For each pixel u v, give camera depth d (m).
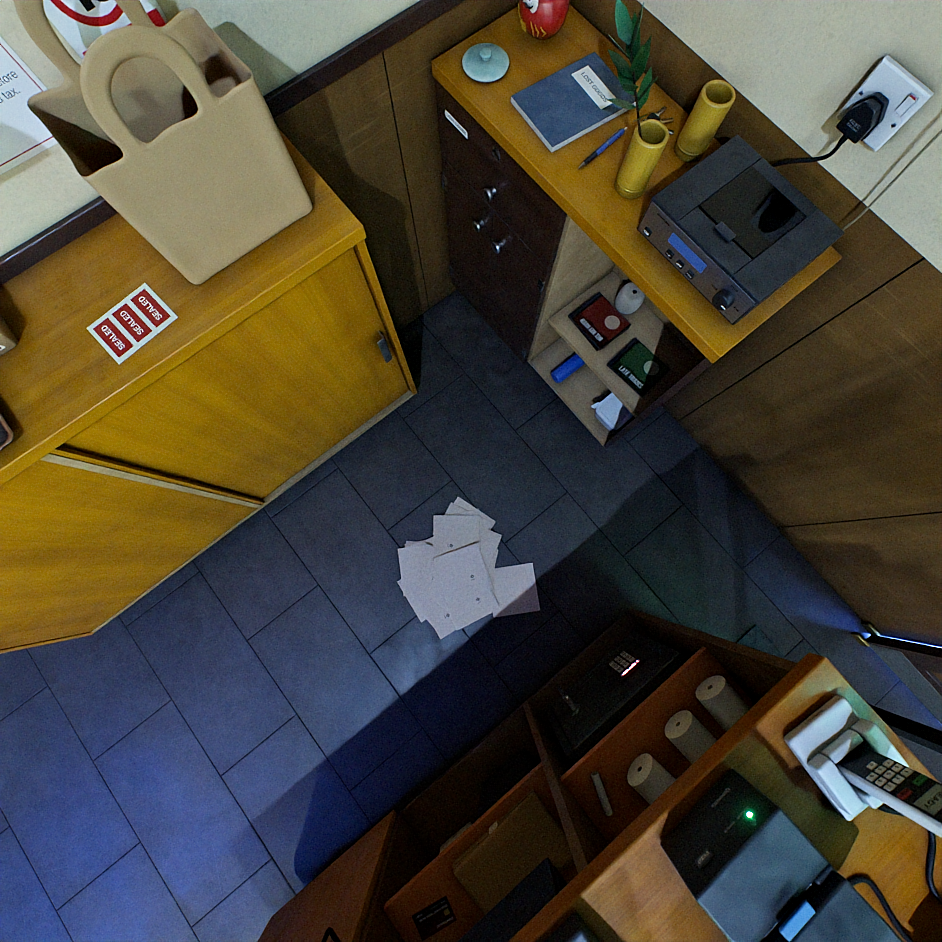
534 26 0.890
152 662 1.498
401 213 1.233
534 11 0.866
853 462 1.137
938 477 0.980
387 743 1.454
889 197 0.736
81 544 1.013
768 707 0.632
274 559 1.563
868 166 0.733
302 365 1.044
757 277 0.736
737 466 1.541
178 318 0.735
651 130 0.777
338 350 1.091
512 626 1.524
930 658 1.298
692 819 0.581
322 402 1.245
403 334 1.726
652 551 1.573
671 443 1.648
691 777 0.621
